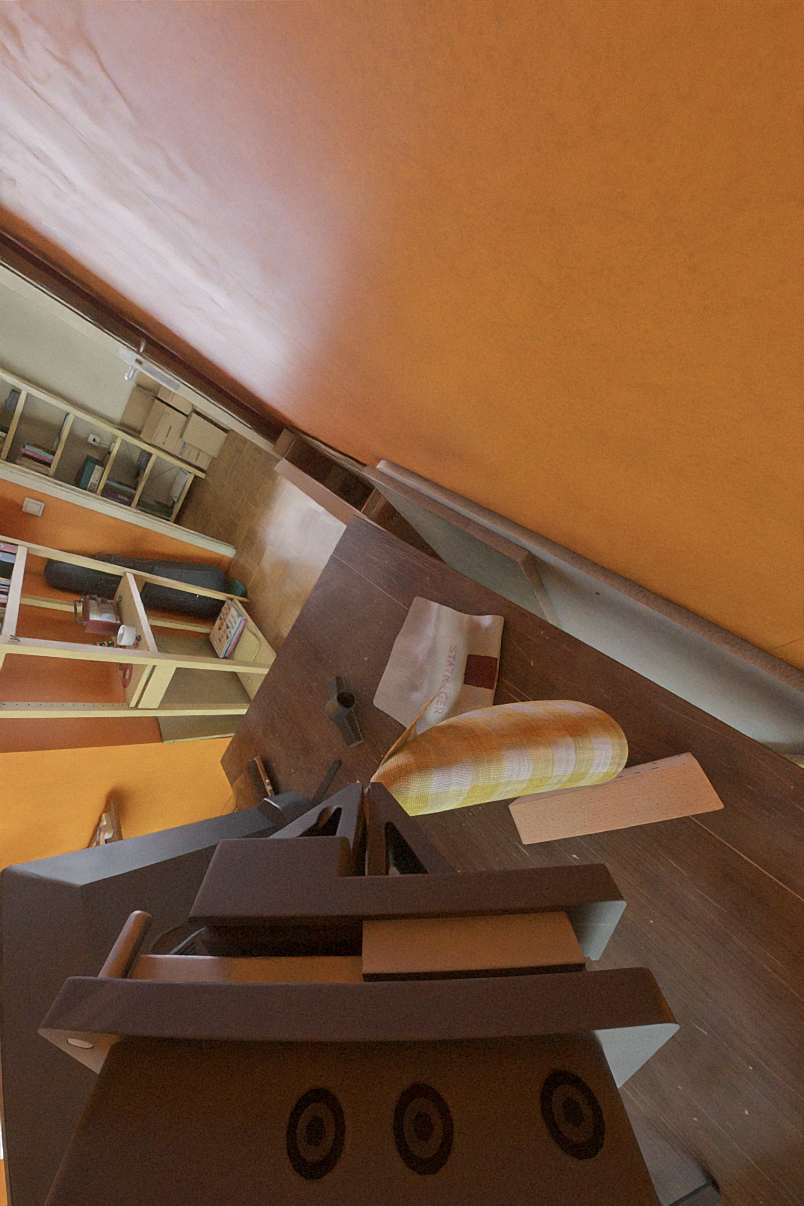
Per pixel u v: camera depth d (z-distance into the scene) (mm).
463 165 112
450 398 292
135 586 1694
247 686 1949
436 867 94
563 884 66
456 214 131
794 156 65
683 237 93
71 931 299
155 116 173
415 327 224
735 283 95
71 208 422
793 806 283
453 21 78
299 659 736
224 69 125
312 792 638
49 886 324
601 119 80
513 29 73
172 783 1590
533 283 139
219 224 248
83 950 289
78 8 128
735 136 68
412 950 60
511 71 81
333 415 690
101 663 1621
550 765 200
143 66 143
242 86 128
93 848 387
